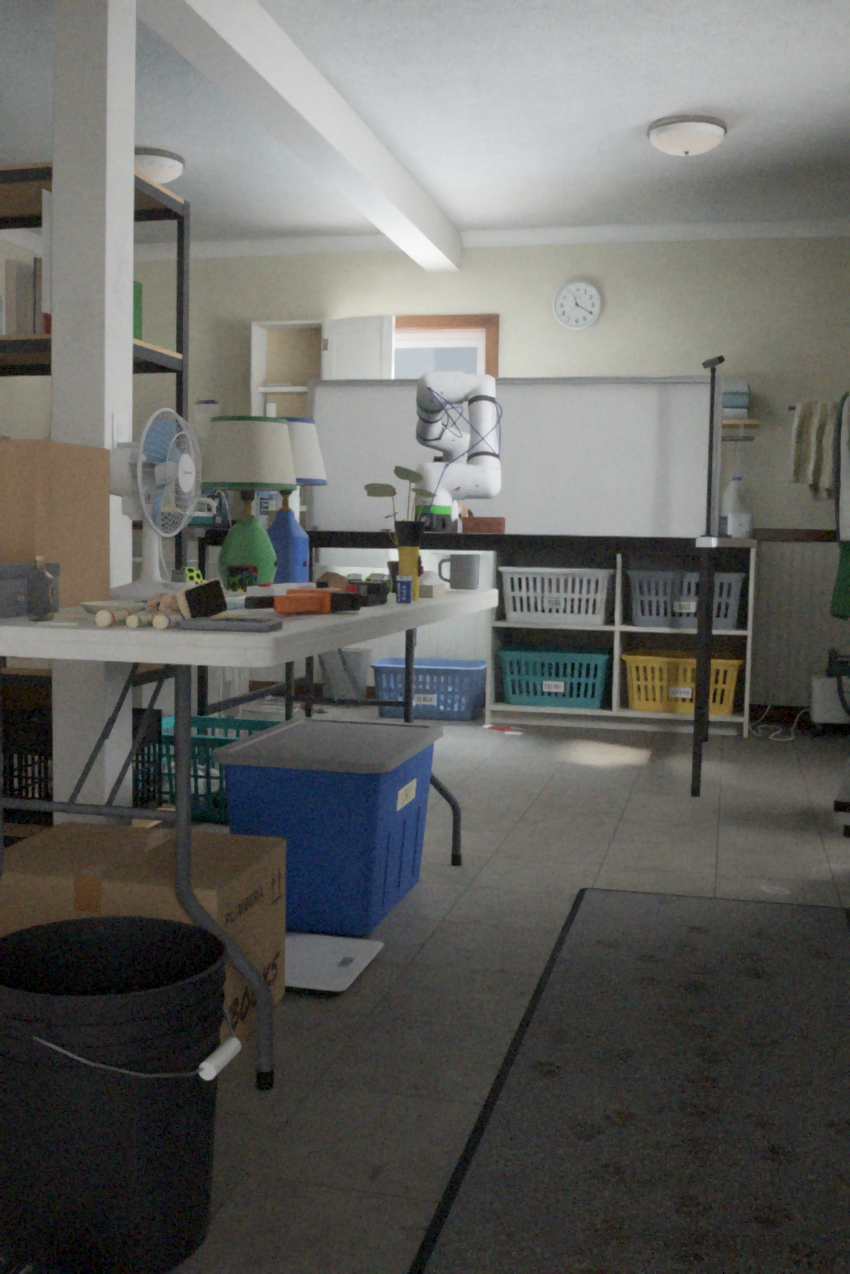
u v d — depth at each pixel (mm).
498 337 6421
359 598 2295
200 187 5661
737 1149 1807
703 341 6190
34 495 2220
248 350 6760
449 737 5586
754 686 6257
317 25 3816
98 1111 1415
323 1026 2265
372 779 2716
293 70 3961
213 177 5498
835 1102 1964
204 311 6804
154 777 3564
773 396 6131
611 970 2569
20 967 1619
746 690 5700
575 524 5689
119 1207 1438
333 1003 2378
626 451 5609
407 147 5028
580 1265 1508
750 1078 2052
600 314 6300
